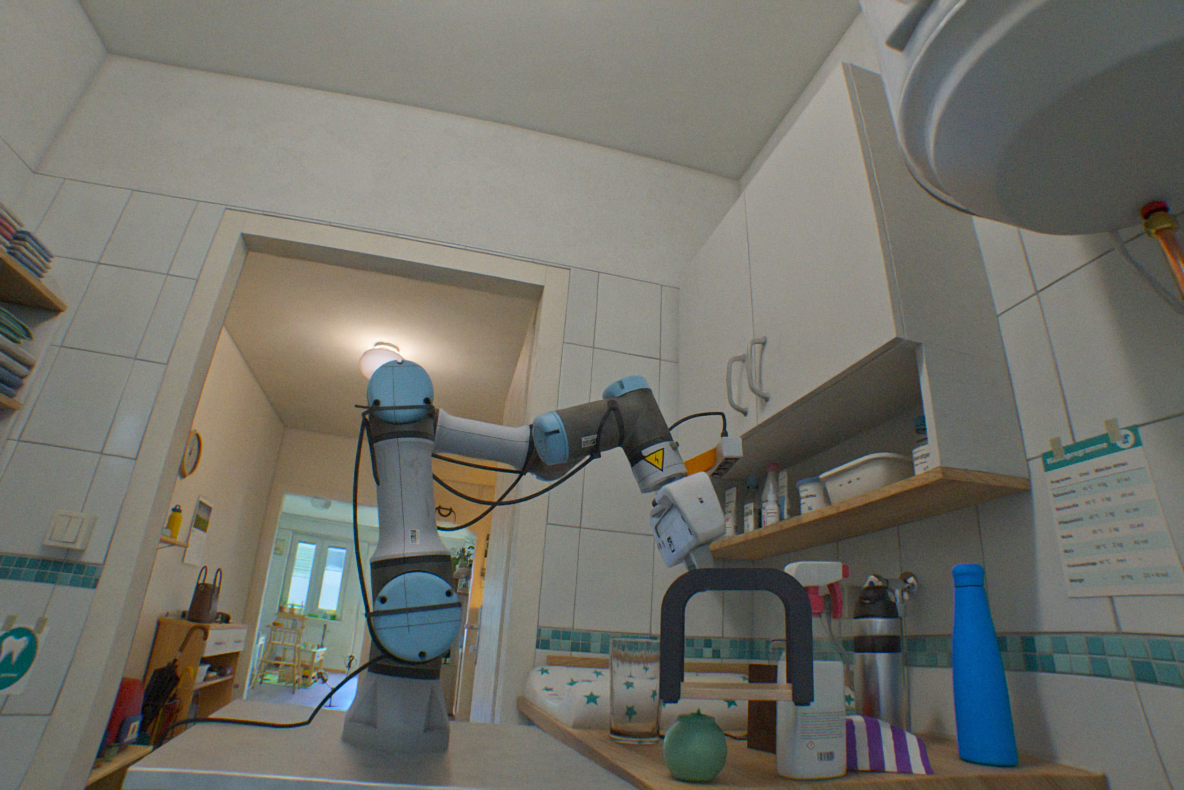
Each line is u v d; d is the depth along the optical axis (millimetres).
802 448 1397
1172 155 537
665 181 2110
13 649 1155
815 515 1099
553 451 726
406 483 664
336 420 5190
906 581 1060
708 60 1730
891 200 1006
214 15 1637
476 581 6513
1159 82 469
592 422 745
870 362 971
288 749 568
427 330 3496
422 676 692
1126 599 691
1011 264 954
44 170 1569
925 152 675
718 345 1545
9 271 1229
